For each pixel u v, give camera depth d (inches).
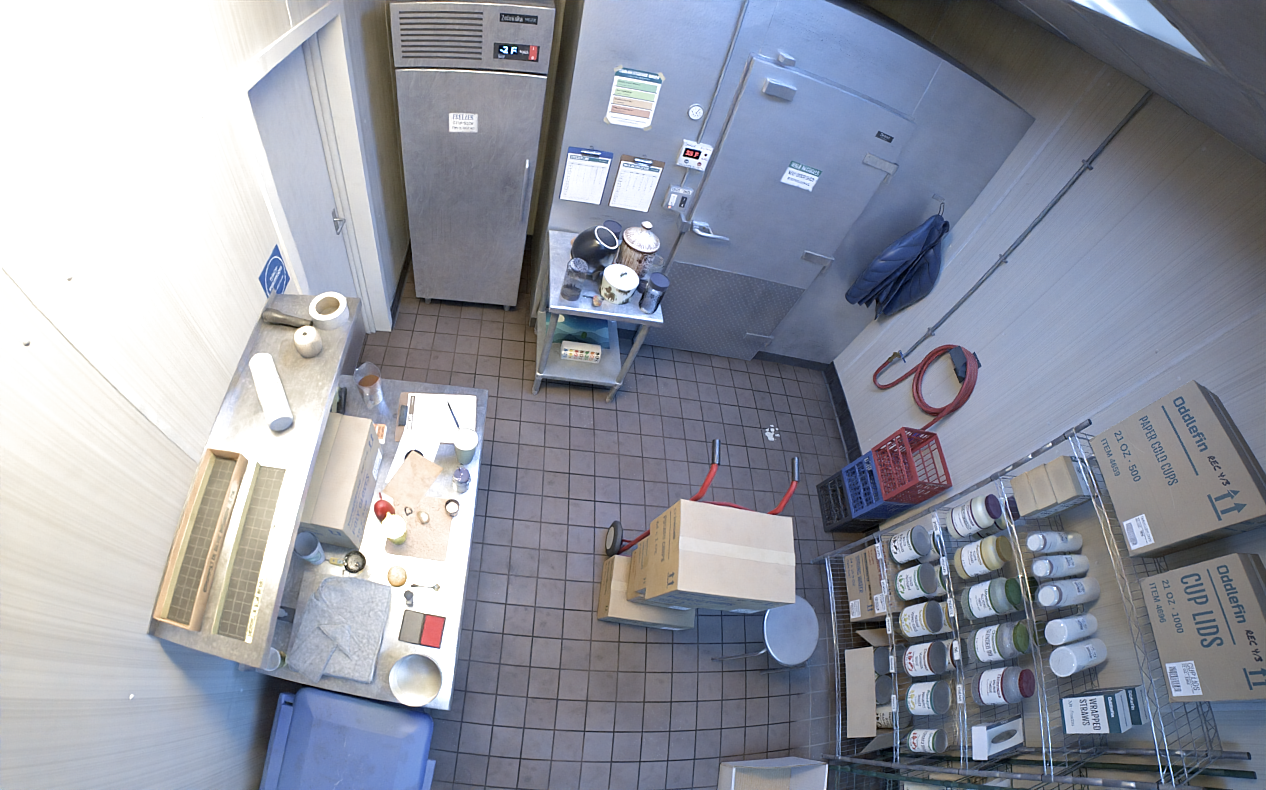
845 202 69.69
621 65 61.75
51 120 19.14
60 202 21.86
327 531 55.02
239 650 35.36
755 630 84.03
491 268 109.61
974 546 47.34
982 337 59.35
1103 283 30.68
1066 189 34.32
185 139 32.61
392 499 65.75
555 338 111.08
